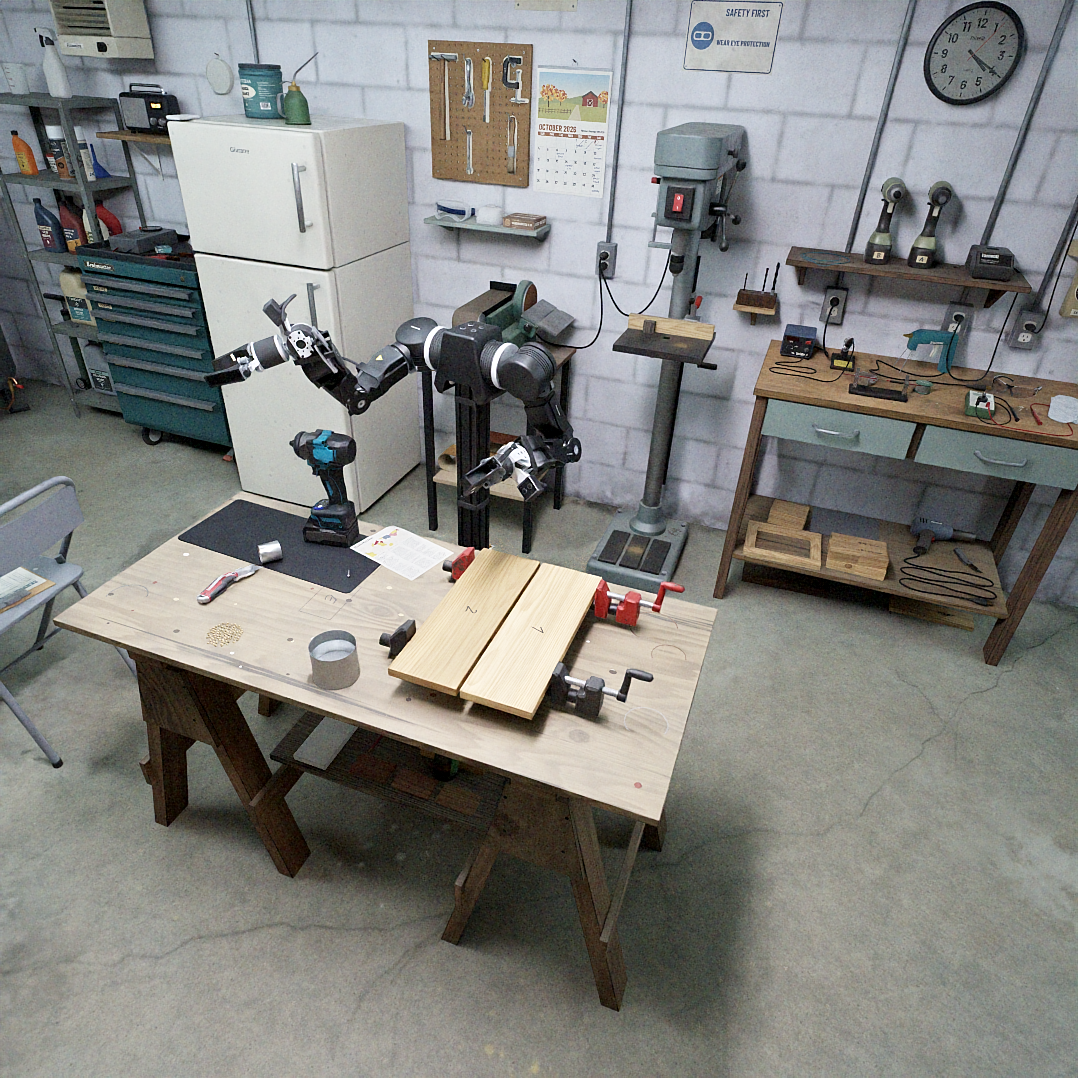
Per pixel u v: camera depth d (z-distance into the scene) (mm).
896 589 2655
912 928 1840
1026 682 2599
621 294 2988
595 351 3150
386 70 2867
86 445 3813
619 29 2530
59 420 4044
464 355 1666
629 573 2923
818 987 1713
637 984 1704
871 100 2387
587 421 3332
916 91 2336
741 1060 1582
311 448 1678
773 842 2027
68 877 1866
